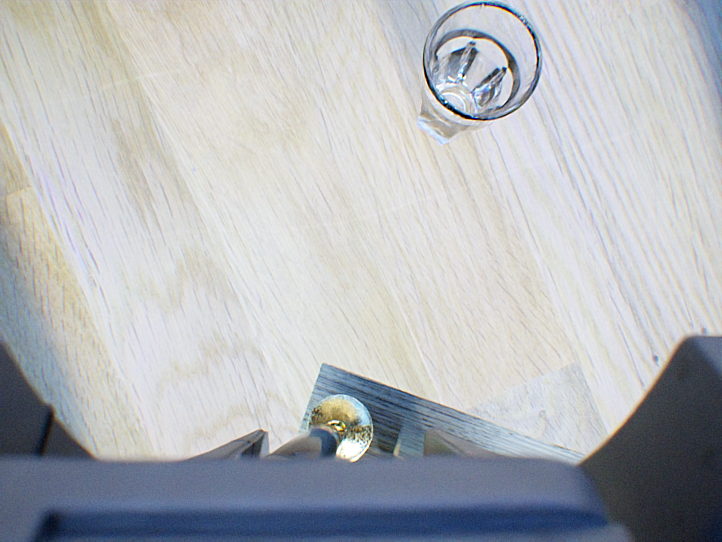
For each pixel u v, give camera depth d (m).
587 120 0.301
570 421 0.309
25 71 0.298
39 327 0.305
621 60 0.300
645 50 0.299
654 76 0.300
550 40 0.299
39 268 0.304
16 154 0.300
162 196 0.302
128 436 0.309
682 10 0.298
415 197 0.303
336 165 0.302
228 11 0.297
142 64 0.298
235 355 0.307
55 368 0.306
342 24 0.298
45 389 0.307
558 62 0.299
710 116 0.301
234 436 0.309
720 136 0.302
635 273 0.305
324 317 0.306
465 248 0.304
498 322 0.306
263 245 0.304
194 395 0.308
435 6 0.298
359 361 0.307
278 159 0.301
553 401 0.309
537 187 0.303
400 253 0.304
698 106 0.301
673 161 0.302
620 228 0.304
